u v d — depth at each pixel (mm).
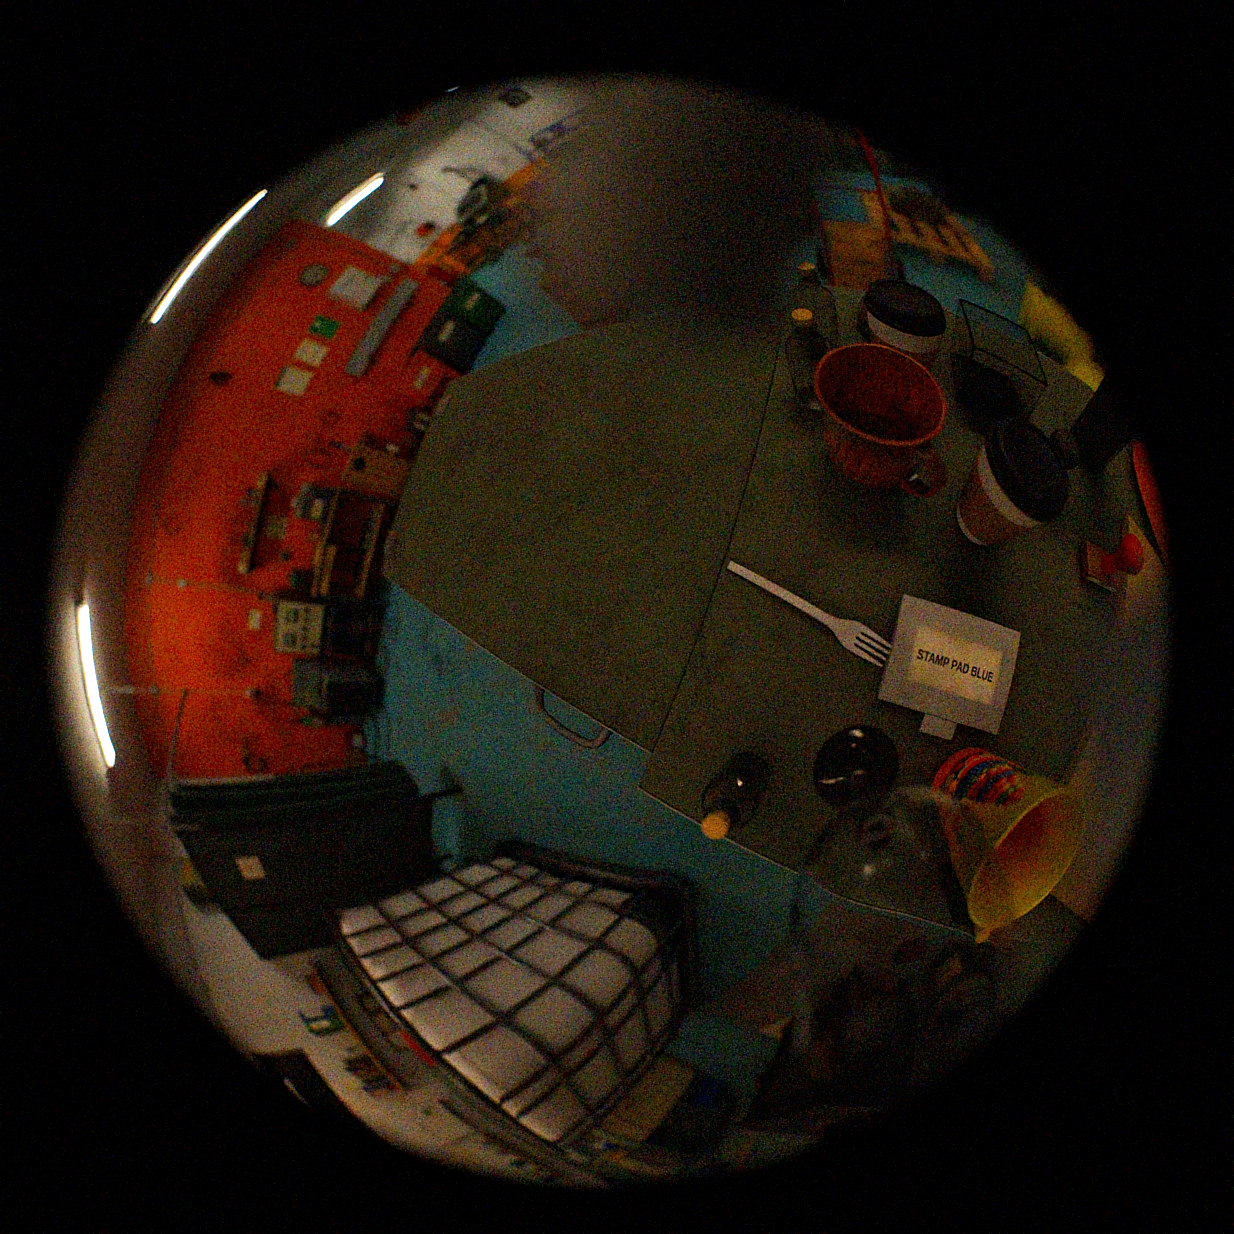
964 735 150
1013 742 120
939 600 172
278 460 1813
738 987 916
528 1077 273
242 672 2037
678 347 313
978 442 138
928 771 164
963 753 143
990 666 134
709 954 1039
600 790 1430
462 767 2032
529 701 1701
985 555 146
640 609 323
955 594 164
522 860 1439
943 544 169
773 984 835
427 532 587
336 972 993
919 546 181
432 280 1963
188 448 958
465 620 482
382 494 2834
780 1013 754
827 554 224
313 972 857
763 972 881
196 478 1155
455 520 528
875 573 202
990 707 131
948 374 141
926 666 165
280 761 2507
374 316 1798
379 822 1543
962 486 154
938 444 163
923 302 80
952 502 162
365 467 628
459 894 1089
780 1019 739
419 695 2404
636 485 334
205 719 1666
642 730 312
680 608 300
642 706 314
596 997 583
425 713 2338
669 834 1232
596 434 370
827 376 152
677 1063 883
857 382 157
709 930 1066
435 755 2242
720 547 283
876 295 99
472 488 508
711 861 1120
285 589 2273
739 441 274
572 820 1506
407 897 1020
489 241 2993
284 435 1756
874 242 419
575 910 1015
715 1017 921
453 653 2132
